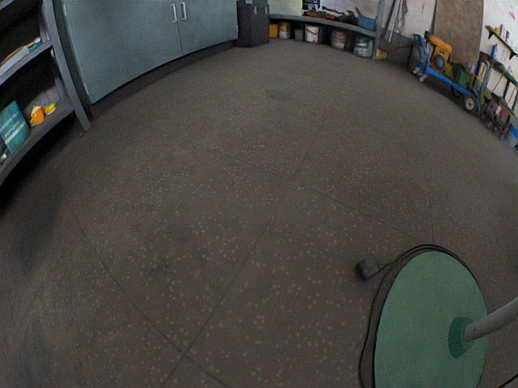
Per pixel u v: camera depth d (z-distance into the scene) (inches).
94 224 15.43
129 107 32.53
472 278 8.72
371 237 14.02
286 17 67.49
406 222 14.58
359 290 11.52
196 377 8.55
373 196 16.67
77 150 24.70
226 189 17.71
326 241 14.13
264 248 14.04
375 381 7.12
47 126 20.25
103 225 15.38
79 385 6.26
